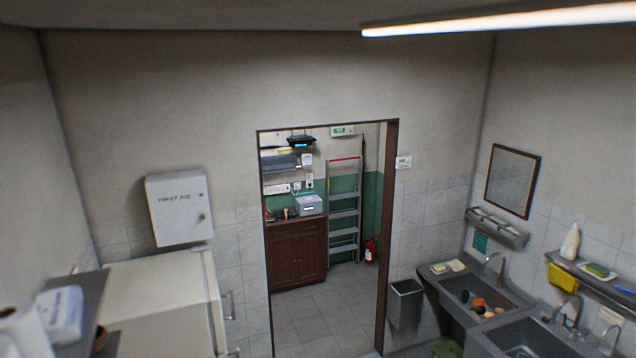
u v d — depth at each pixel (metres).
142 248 2.054
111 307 1.623
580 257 2.071
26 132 1.326
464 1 0.767
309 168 3.896
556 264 2.228
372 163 4.162
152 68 1.774
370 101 2.256
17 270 1.123
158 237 1.932
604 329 2.007
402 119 2.384
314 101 2.126
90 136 1.777
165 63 1.787
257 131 2.062
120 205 1.934
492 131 2.554
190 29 1.748
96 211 1.902
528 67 2.225
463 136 2.616
